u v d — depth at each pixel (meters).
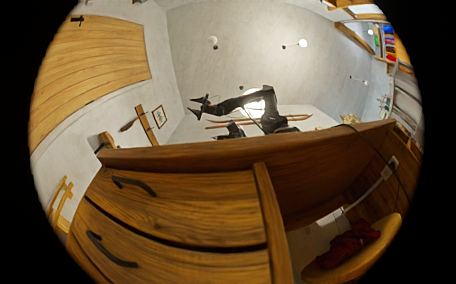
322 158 0.187
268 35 1.488
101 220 0.069
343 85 1.850
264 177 0.153
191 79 1.988
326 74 1.786
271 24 1.340
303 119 1.653
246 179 0.153
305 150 0.169
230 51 1.708
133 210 0.107
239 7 1.162
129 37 0.609
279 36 1.473
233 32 1.490
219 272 0.052
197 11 1.189
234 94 2.191
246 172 0.164
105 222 0.071
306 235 0.413
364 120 2.215
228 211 0.116
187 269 0.052
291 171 0.201
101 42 0.303
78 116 0.281
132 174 0.171
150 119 1.208
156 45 1.159
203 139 1.521
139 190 0.141
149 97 1.182
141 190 0.141
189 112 2.387
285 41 1.519
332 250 0.076
